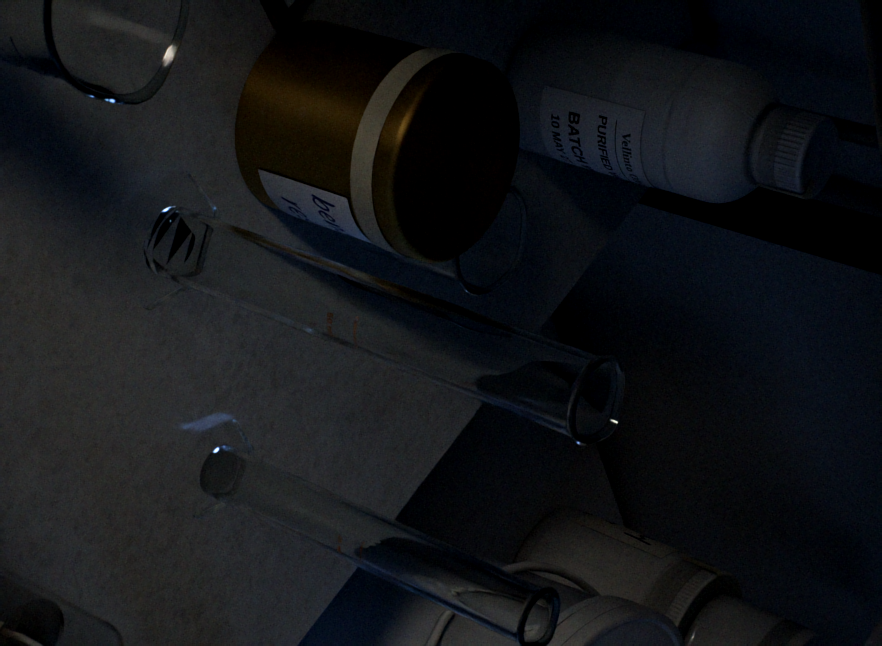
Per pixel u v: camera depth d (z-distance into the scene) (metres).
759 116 0.739
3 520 0.629
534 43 0.788
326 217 0.658
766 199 0.967
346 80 0.639
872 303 1.033
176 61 0.632
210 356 0.691
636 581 1.221
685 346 1.189
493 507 1.227
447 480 1.171
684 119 0.739
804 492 1.239
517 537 1.265
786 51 0.918
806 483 1.228
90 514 0.663
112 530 0.675
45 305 0.616
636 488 1.387
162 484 0.690
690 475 1.319
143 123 0.628
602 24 0.844
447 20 0.748
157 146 0.636
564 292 0.886
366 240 0.660
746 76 0.744
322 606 0.799
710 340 1.165
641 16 0.869
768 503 1.280
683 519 1.379
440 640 0.985
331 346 0.750
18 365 0.614
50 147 0.597
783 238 0.964
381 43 0.653
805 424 1.173
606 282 1.189
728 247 1.076
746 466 1.260
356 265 0.747
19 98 0.581
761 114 0.739
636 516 1.423
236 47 0.653
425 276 0.789
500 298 0.842
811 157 0.730
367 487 0.800
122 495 0.674
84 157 0.610
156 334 0.664
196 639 0.735
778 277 1.069
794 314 1.087
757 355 1.146
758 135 0.734
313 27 0.670
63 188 0.607
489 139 0.661
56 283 0.617
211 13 0.638
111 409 0.656
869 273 1.014
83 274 0.626
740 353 1.156
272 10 0.657
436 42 0.747
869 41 0.209
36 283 0.610
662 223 1.099
